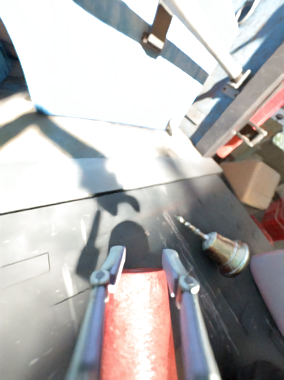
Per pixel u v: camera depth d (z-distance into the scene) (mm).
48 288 110
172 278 68
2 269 102
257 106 331
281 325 166
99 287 56
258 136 402
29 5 143
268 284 190
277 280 180
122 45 218
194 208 280
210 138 460
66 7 153
